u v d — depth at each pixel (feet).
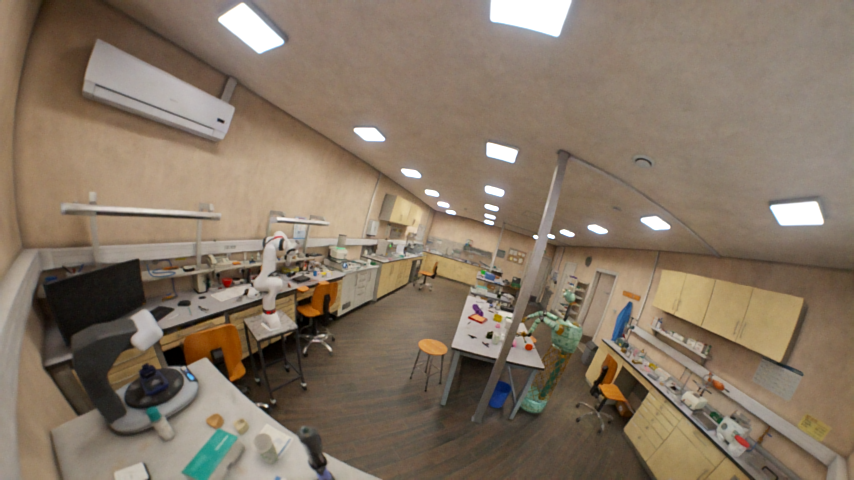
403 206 15.317
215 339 1.719
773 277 2.680
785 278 2.255
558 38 1.322
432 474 3.798
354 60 2.035
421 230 25.249
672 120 1.812
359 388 5.886
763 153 1.015
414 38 1.683
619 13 0.732
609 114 2.529
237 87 1.596
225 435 0.837
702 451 2.656
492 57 2.038
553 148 4.710
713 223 3.672
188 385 0.884
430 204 23.541
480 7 1.113
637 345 9.560
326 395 4.863
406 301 15.842
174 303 1.592
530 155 5.616
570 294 6.904
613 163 4.139
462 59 2.169
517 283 29.799
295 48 1.339
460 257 29.602
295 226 6.296
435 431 5.358
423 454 4.360
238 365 2.546
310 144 5.277
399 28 1.451
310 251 7.842
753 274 3.470
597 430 6.579
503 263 29.700
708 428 2.973
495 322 9.174
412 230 22.167
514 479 4.127
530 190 9.175
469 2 1.048
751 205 2.005
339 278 8.473
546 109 3.146
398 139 6.214
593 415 7.613
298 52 1.452
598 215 8.911
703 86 0.960
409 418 5.532
